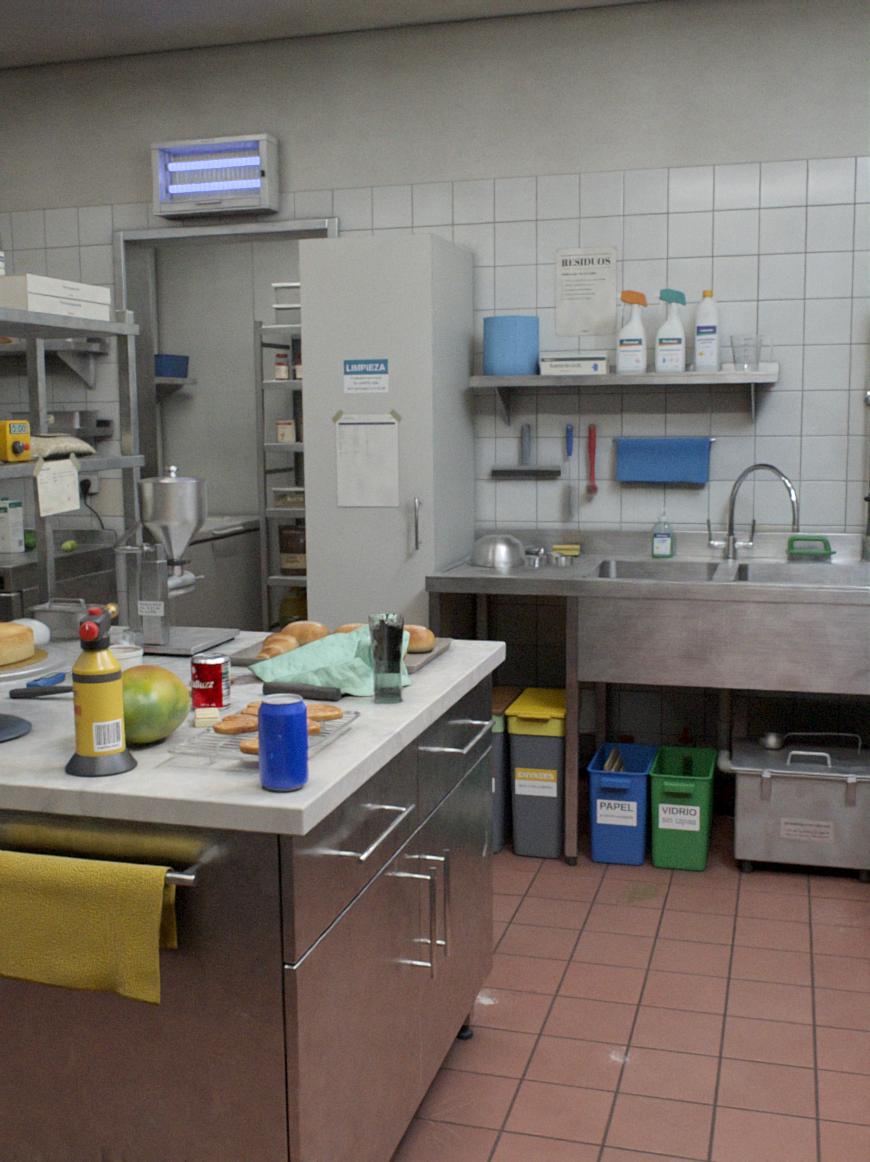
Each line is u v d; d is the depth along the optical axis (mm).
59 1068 1785
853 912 3487
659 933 3367
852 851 3674
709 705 4380
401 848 2112
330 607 4146
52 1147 1807
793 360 4152
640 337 4086
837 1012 2907
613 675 3756
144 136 4700
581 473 4400
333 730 1989
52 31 4363
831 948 3255
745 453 4235
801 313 4125
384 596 4087
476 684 2597
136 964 1646
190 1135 1737
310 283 4019
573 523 4431
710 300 4084
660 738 4444
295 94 4515
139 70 4671
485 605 4496
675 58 4134
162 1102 1743
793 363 4154
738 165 4120
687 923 3430
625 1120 2475
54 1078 1790
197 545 5983
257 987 1675
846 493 4161
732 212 4145
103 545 4909
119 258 4775
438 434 4030
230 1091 1709
